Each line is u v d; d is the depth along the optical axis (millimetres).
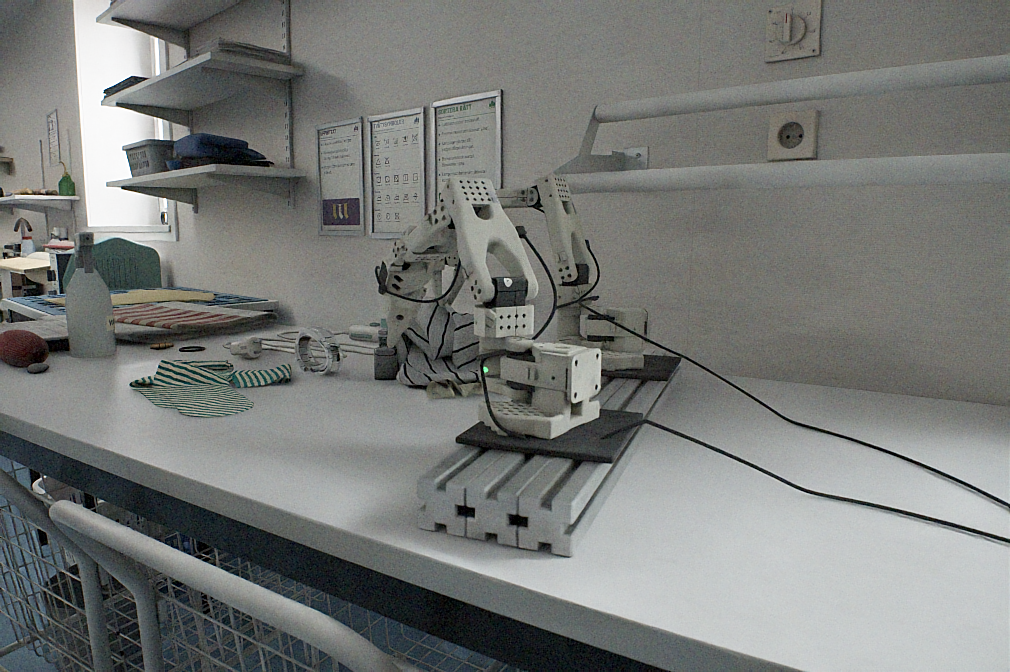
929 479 587
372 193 1692
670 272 1157
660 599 397
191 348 1218
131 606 1415
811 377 1014
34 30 3712
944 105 851
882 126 905
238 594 482
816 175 775
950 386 887
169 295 2100
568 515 444
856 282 954
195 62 1692
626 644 379
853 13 910
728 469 616
